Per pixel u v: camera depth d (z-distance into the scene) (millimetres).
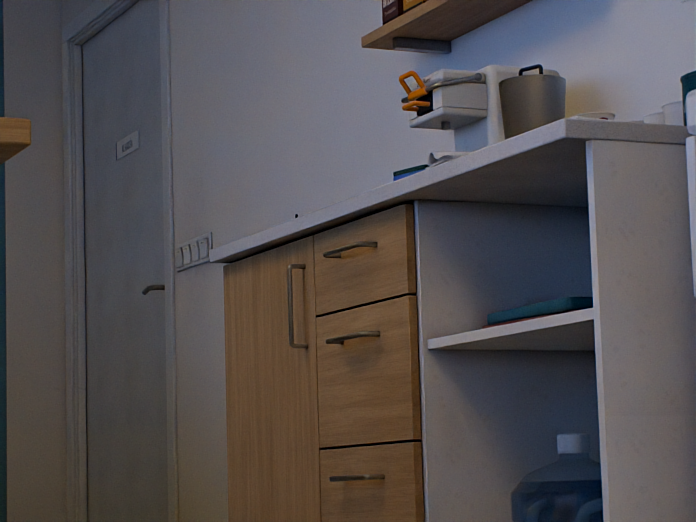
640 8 3565
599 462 3466
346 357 3583
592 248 2840
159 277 6148
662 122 3224
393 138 4511
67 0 7040
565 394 3453
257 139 5300
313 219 3667
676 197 2902
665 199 2893
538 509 3144
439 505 3315
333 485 3622
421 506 3312
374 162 4604
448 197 3363
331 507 3627
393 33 4169
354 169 4708
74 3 6957
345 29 4778
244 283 4067
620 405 2812
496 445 3379
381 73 4581
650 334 2850
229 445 4123
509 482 3380
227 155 5509
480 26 4133
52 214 7005
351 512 3545
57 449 6903
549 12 3868
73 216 6908
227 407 4140
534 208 3475
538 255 3466
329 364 3653
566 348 3411
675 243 2891
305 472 3744
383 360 3437
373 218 3490
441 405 3341
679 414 2854
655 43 3517
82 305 6868
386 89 4553
